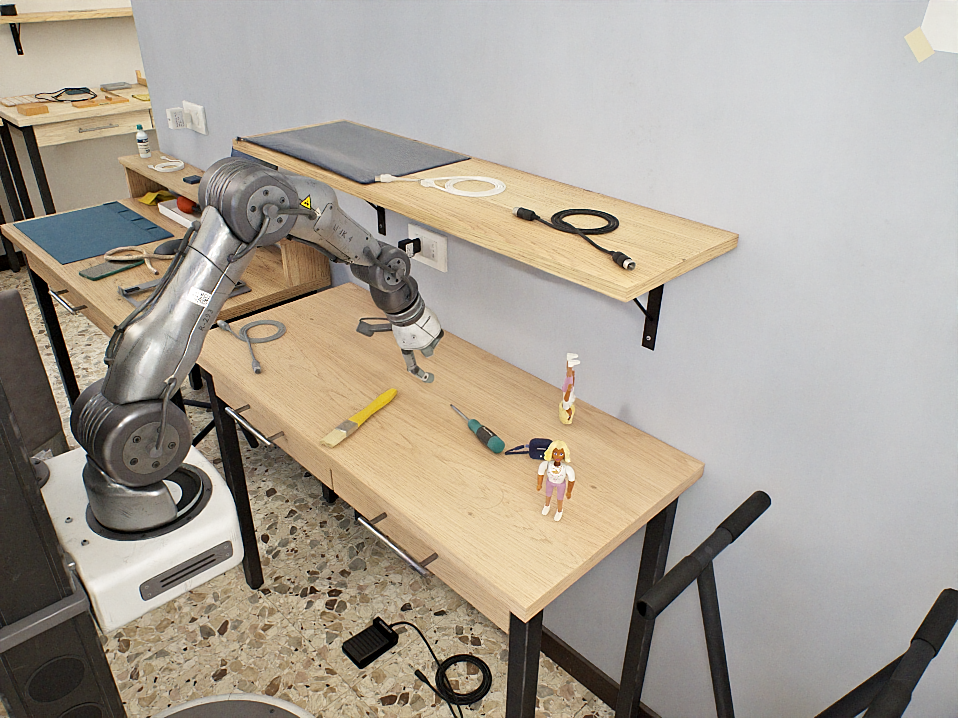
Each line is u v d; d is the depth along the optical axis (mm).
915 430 985
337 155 1367
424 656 1788
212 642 1814
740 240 1072
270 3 1707
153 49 2221
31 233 2112
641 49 1080
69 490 928
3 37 3359
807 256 1009
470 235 1075
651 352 1259
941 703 1095
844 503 1097
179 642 1813
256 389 1433
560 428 1336
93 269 1889
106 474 833
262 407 1394
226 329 1630
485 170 1324
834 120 925
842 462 1077
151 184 2421
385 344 1592
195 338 846
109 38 3659
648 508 1155
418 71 1432
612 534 1105
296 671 1748
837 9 881
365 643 1785
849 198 944
